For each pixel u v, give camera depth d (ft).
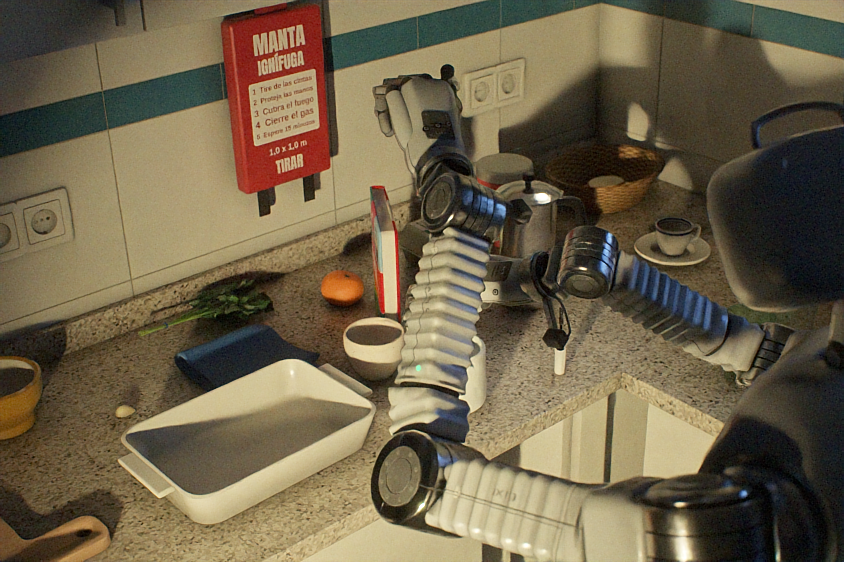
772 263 2.879
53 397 5.454
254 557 4.403
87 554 4.402
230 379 5.418
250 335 5.762
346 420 5.131
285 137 6.096
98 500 4.740
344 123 6.533
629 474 6.276
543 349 5.735
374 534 4.957
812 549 2.849
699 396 5.318
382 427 5.164
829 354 3.128
